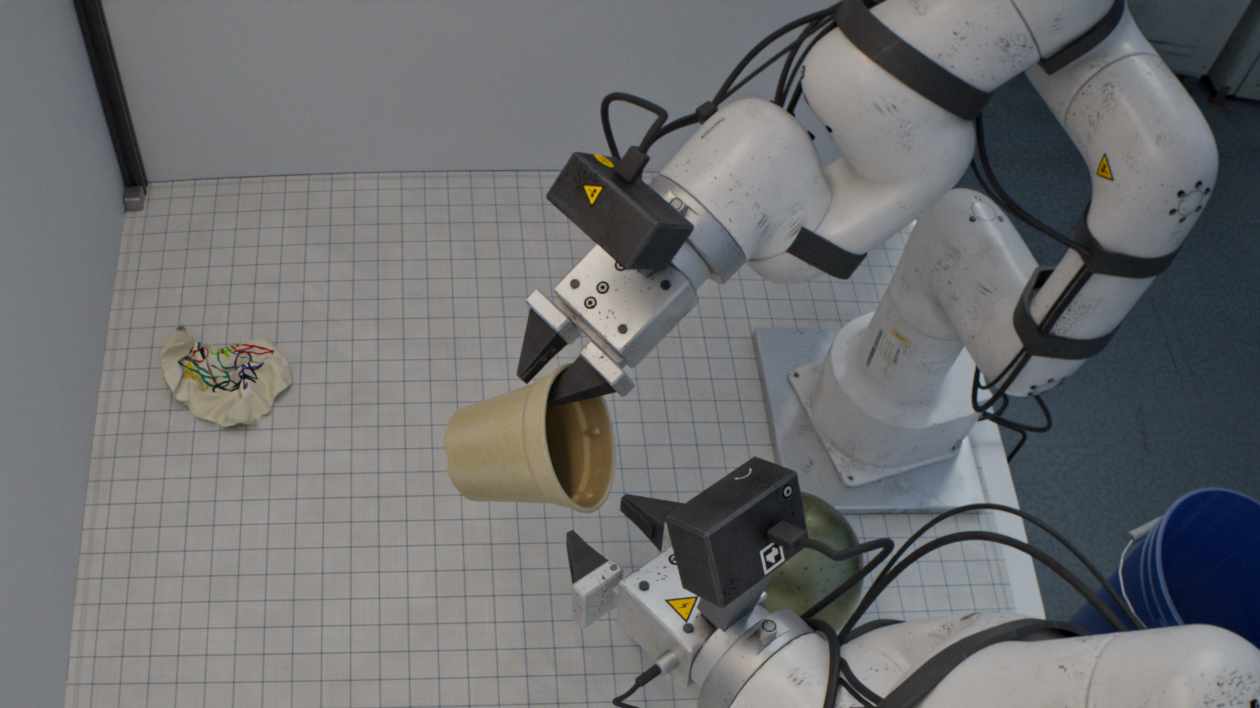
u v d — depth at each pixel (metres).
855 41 0.621
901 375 0.942
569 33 1.028
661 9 1.000
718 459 1.054
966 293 0.801
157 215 1.171
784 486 0.583
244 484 1.041
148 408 1.074
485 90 1.093
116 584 1.001
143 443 1.058
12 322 0.830
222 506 1.032
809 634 0.635
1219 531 1.615
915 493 1.028
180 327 1.095
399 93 1.094
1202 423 2.025
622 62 1.060
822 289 1.137
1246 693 0.401
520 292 1.129
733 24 1.014
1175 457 1.992
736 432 1.066
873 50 0.614
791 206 0.686
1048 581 1.884
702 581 0.592
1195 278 2.177
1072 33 0.589
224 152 1.157
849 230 0.695
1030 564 1.017
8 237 0.815
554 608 0.994
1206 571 1.689
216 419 1.063
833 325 1.119
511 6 0.999
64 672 0.958
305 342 1.104
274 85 1.078
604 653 0.978
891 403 0.974
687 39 1.032
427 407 1.074
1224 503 1.562
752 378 1.091
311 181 1.188
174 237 1.158
